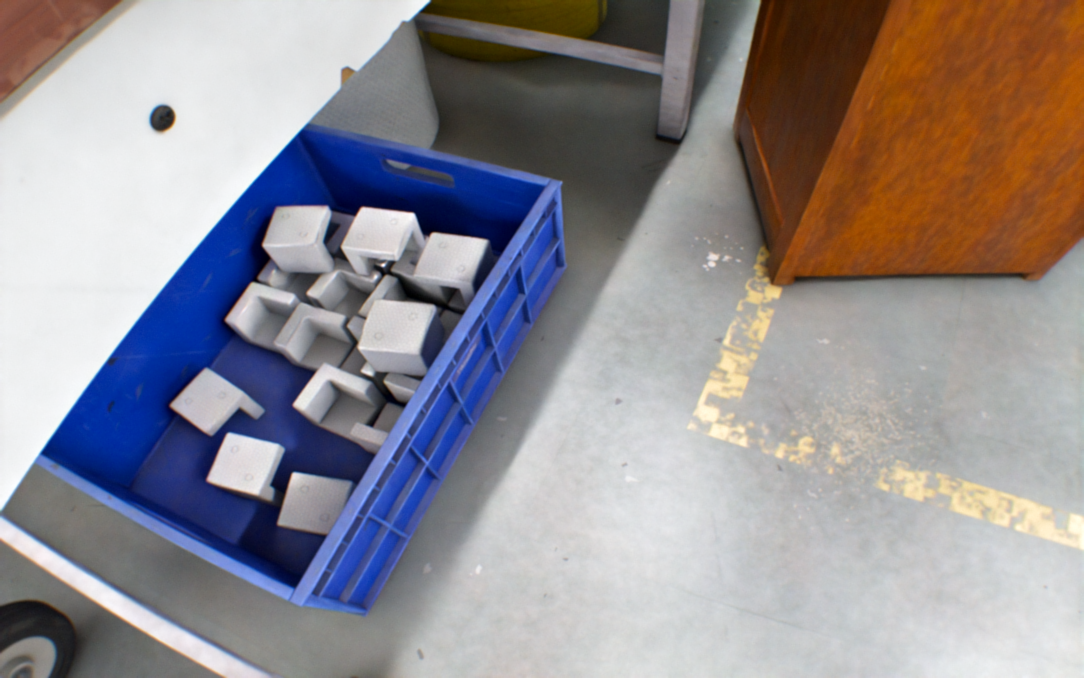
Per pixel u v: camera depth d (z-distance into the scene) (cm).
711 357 96.1
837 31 68.2
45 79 14.8
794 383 93.4
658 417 92.0
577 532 84.8
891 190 79.7
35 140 15.3
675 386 94.2
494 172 86.5
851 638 75.9
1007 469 85.0
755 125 105.5
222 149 21.8
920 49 58.9
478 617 80.0
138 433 87.1
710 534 83.7
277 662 77.7
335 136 91.8
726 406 92.3
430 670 76.9
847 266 96.3
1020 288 99.2
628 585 81.1
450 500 87.7
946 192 79.7
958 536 81.1
